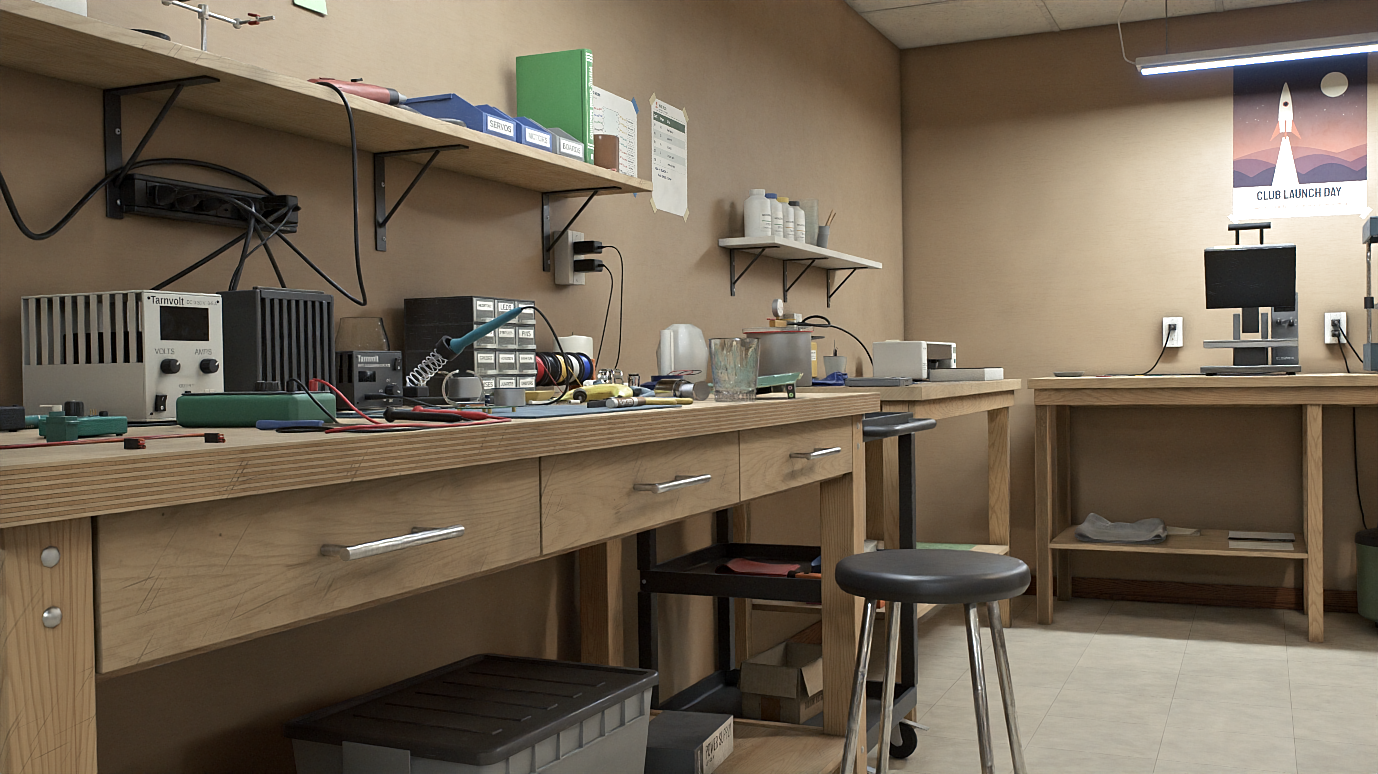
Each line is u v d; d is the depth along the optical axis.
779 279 4.077
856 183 4.863
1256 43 4.905
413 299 2.233
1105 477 5.168
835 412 2.328
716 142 3.612
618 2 3.065
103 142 1.697
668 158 3.316
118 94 1.709
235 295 1.639
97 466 0.852
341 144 2.127
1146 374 5.058
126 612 0.910
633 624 3.115
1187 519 5.046
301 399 1.316
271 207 1.862
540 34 2.731
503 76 2.596
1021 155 5.274
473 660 2.126
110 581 0.897
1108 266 5.145
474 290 2.495
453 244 2.431
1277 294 4.618
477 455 1.264
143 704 1.751
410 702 1.862
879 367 4.252
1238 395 4.383
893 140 5.358
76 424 1.048
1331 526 4.839
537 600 2.703
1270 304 4.650
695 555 3.180
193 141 1.840
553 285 2.774
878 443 4.812
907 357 4.212
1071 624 4.683
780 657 3.198
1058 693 3.706
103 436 1.171
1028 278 5.274
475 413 1.408
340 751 1.712
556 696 1.894
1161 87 5.048
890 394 3.325
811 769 2.339
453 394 2.001
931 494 5.460
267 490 0.997
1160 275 5.065
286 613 1.059
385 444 1.132
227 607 0.998
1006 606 4.632
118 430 1.170
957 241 5.390
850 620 2.538
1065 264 5.213
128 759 1.727
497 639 2.561
